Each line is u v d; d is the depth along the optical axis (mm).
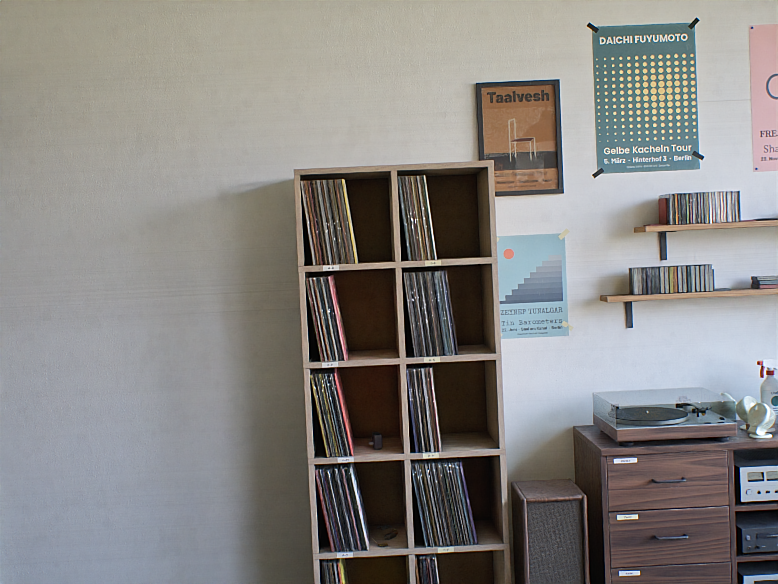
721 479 3534
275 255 3929
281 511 3970
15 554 3952
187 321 3931
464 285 3941
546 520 3563
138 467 3950
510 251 3949
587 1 3917
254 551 3974
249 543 3972
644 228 3802
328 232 3587
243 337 3939
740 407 3788
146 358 3933
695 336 3980
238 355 3941
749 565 3682
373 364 3589
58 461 3941
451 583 3987
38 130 3888
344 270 3927
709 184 3957
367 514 3968
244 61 3896
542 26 3917
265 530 3971
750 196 3963
